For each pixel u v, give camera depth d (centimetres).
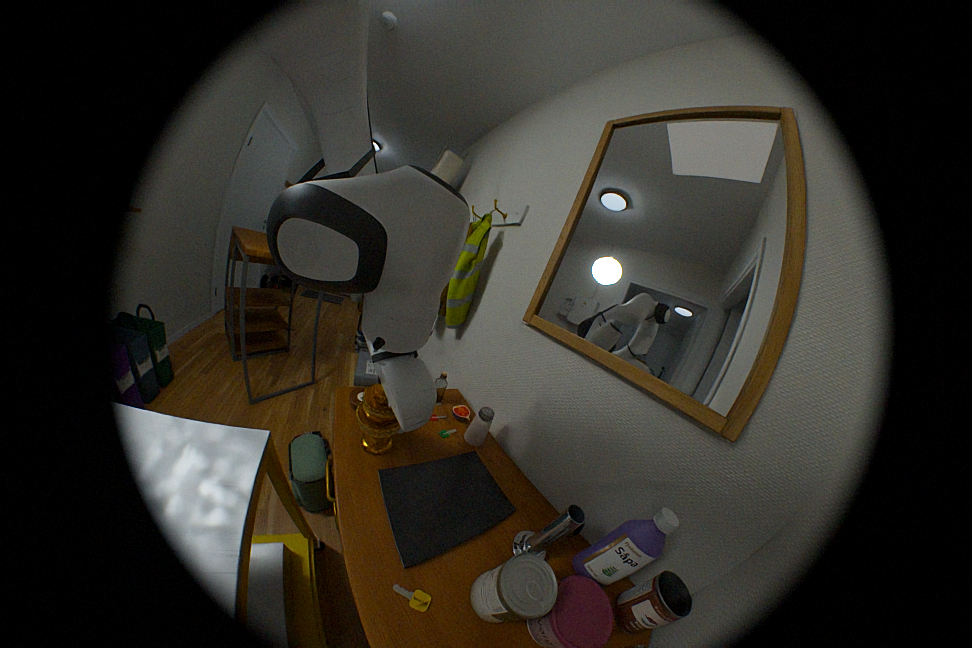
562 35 29.0
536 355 46.1
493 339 58.7
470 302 68.3
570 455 34.2
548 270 45.1
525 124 73.6
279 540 19.7
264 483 37.0
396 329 16.8
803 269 9.1
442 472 30.9
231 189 56.2
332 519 45.0
